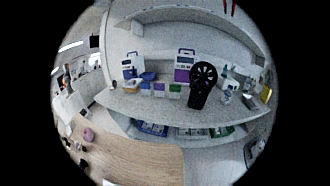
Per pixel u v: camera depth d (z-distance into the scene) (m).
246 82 0.349
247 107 0.187
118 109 0.247
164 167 0.103
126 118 0.682
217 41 0.383
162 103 0.281
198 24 0.347
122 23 0.286
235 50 0.341
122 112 0.250
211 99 0.293
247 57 0.287
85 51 1.559
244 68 0.380
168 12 0.242
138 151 0.143
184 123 0.198
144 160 0.119
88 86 1.177
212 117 0.199
